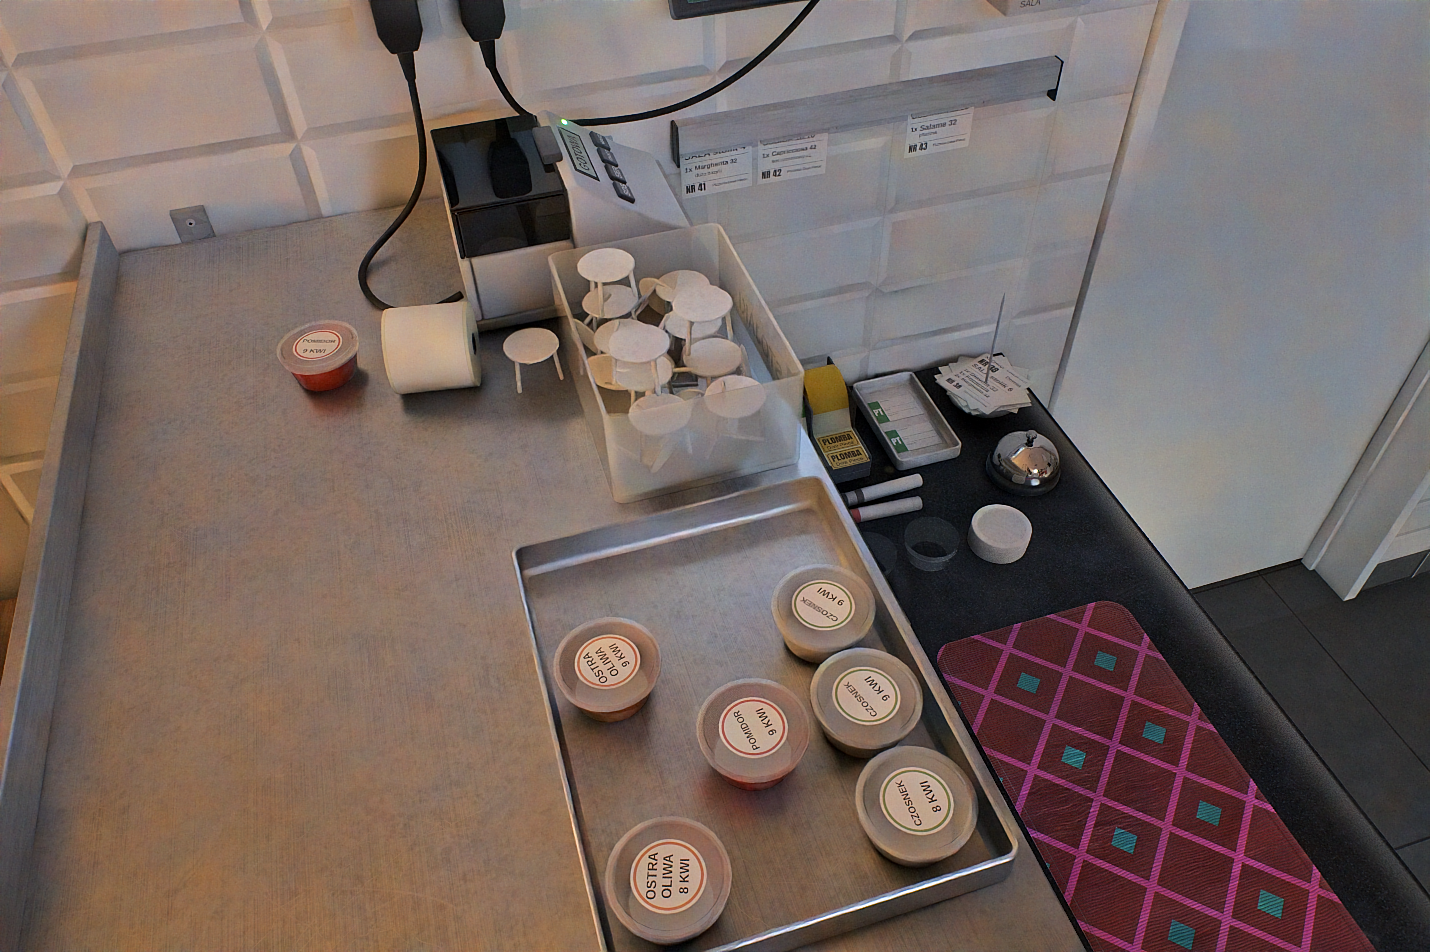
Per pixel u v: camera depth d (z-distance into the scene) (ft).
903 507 4.056
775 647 2.173
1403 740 6.703
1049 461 4.080
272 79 3.077
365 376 2.827
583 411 2.707
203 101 3.063
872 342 4.490
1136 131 4.067
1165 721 3.426
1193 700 3.477
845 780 1.963
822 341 4.403
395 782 1.999
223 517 2.484
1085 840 3.157
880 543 3.989
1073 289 4.622
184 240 3.300
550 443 2.629
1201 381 5.924
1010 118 3.914
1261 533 7.289
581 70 3.323
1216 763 3.319
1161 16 3.762
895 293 4.339
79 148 3.053
